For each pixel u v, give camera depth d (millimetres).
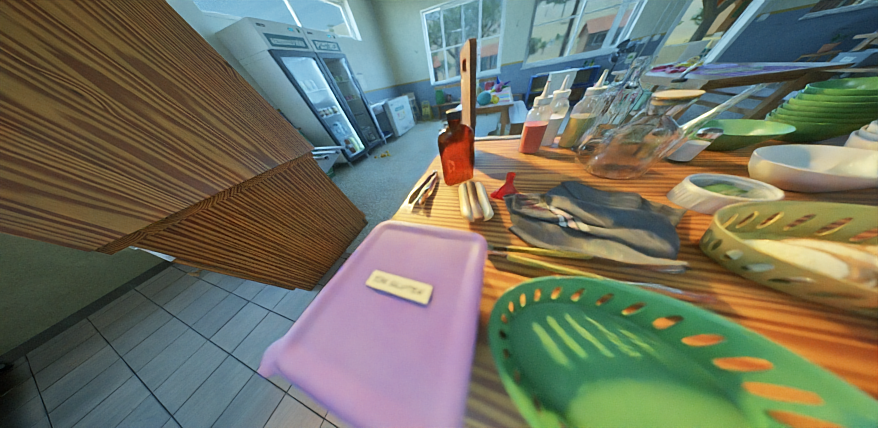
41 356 1082
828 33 2552
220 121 679
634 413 136
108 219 483
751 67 1493
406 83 4609
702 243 226
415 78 4456
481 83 4174
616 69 3406
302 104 2061
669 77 1758
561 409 143
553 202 309
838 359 143
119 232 496
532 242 266
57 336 1180
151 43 552
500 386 161
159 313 1198
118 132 500
